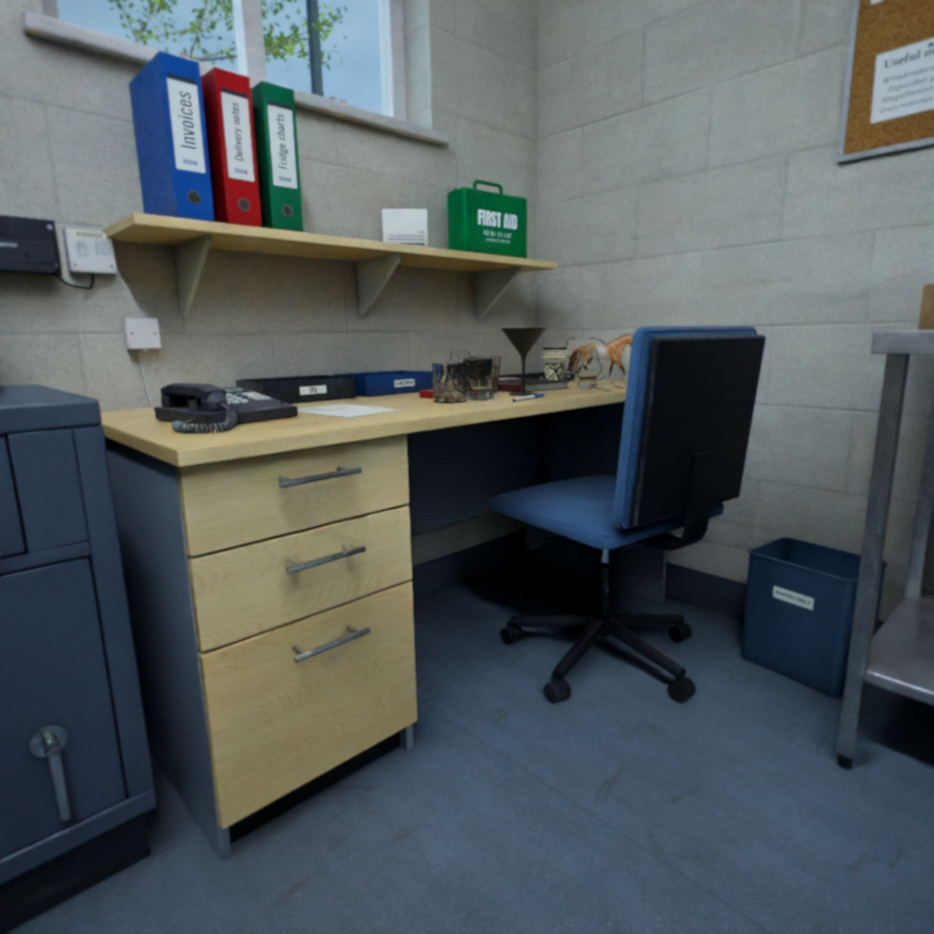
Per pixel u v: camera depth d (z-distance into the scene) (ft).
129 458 3.522
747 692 4.946
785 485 5.722
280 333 5.305
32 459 2.756
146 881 3.293
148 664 3.963
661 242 6.244
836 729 4.467
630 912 3.074
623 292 6.648
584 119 6.670
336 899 3.171
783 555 5.658
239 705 3.288
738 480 4.845
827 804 3.758
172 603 3.334
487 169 6.697
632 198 6.402
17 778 2.896
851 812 3.692
